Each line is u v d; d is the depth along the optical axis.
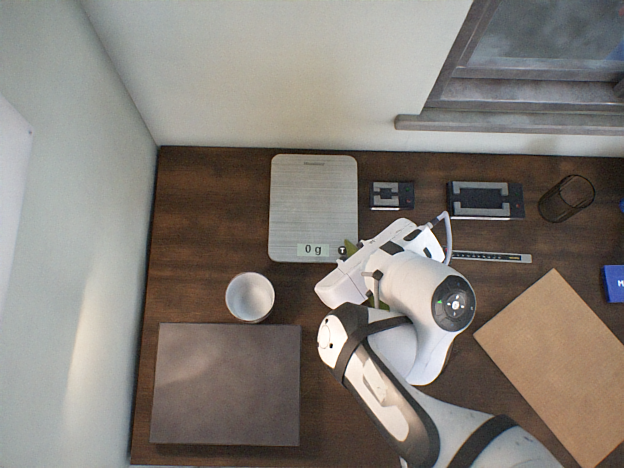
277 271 1.016
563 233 1.048
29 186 0.566
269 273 1.015
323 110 0.941
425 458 0.547
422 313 0.681
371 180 1.070
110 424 0.842
